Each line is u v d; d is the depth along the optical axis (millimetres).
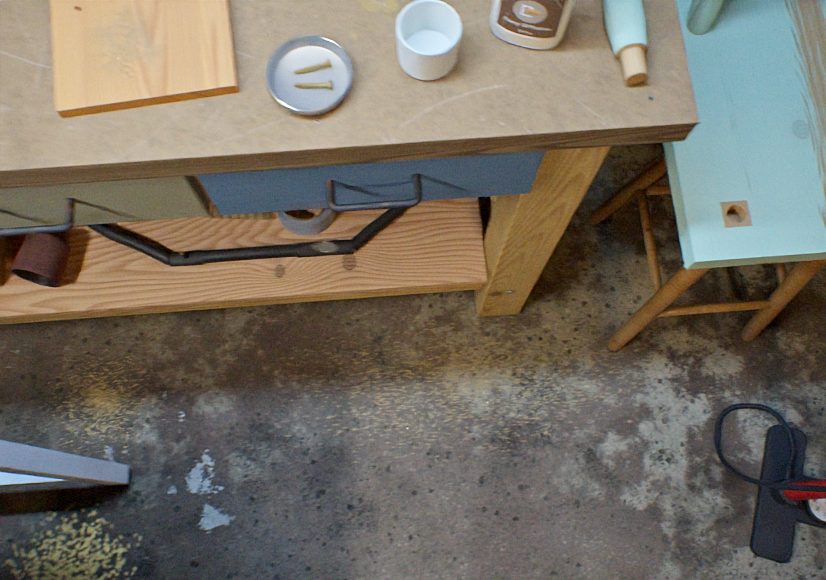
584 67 802
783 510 1535
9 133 780
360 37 811
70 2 805
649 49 808
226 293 1414
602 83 797
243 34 811
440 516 1548
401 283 1420
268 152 776
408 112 787
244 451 1581
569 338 1646
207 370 1626
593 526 1543
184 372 1625
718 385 1620
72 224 888
